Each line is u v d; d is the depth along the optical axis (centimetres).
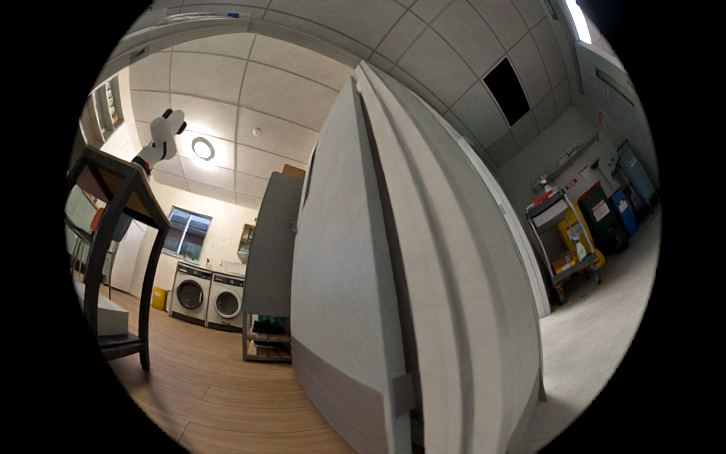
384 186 58.3
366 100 59.9
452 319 14.7
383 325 23.0
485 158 256.2
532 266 85.3
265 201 147.9
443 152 35.4
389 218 51.7
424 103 138.8
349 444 14.9
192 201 244.1
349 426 18.3
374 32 105.4
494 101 162.2
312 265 64.2
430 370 14.6
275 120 177.7
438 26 93.8
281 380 55.1
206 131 160.0
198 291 150.6
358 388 21.7
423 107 85.0
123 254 74.8
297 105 167.1
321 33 101.8
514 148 231.4
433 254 19.5
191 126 143.9
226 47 83.8
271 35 71.7
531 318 22.0
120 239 32.2
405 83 155.4
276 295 111.8
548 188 97.0
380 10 84.3
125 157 74.3
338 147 70.8
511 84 133.6
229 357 67.3
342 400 24.0
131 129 76.9
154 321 57.3
